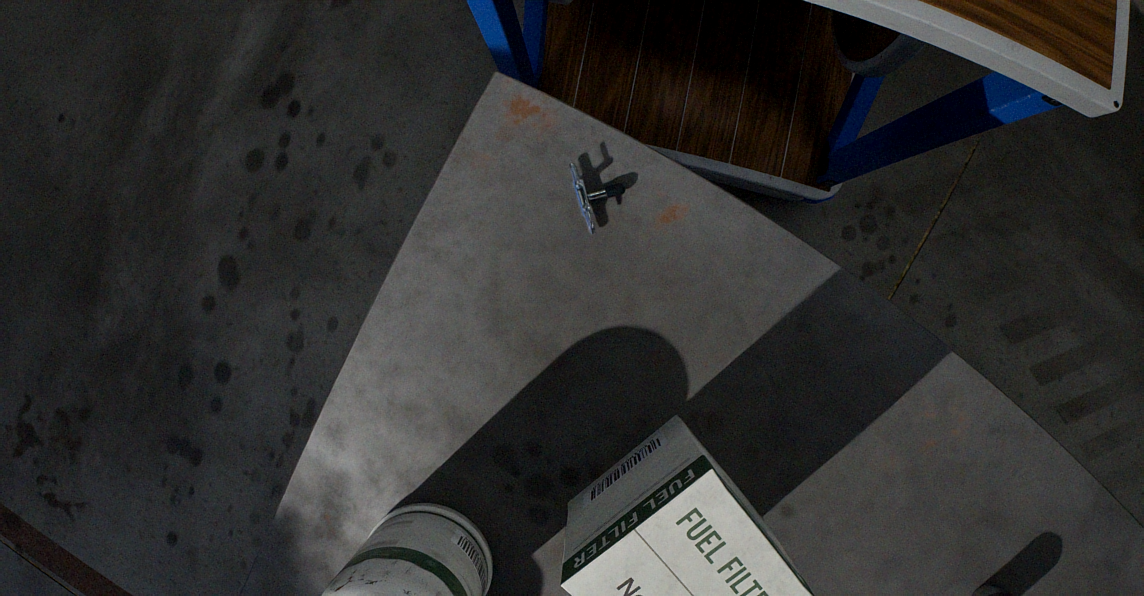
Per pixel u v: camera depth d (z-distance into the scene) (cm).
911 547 41.4
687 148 93.5
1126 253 92.0
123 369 141.0
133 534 155.1
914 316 107.6
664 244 38.5
